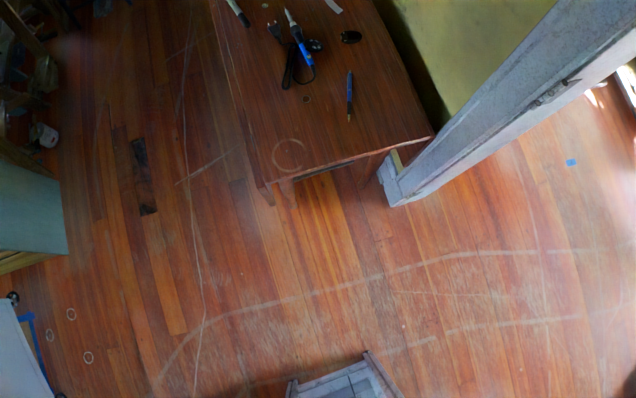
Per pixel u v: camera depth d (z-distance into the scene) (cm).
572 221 145.6
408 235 145.2
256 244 145.0
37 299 140.3
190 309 140.2
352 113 75.5
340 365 136.0
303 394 120.1
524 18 42.7
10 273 142.4
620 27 26.6
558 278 140.9
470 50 60.1
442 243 144.5
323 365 136.1
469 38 58.9
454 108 74.6
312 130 74.9
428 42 74.9
